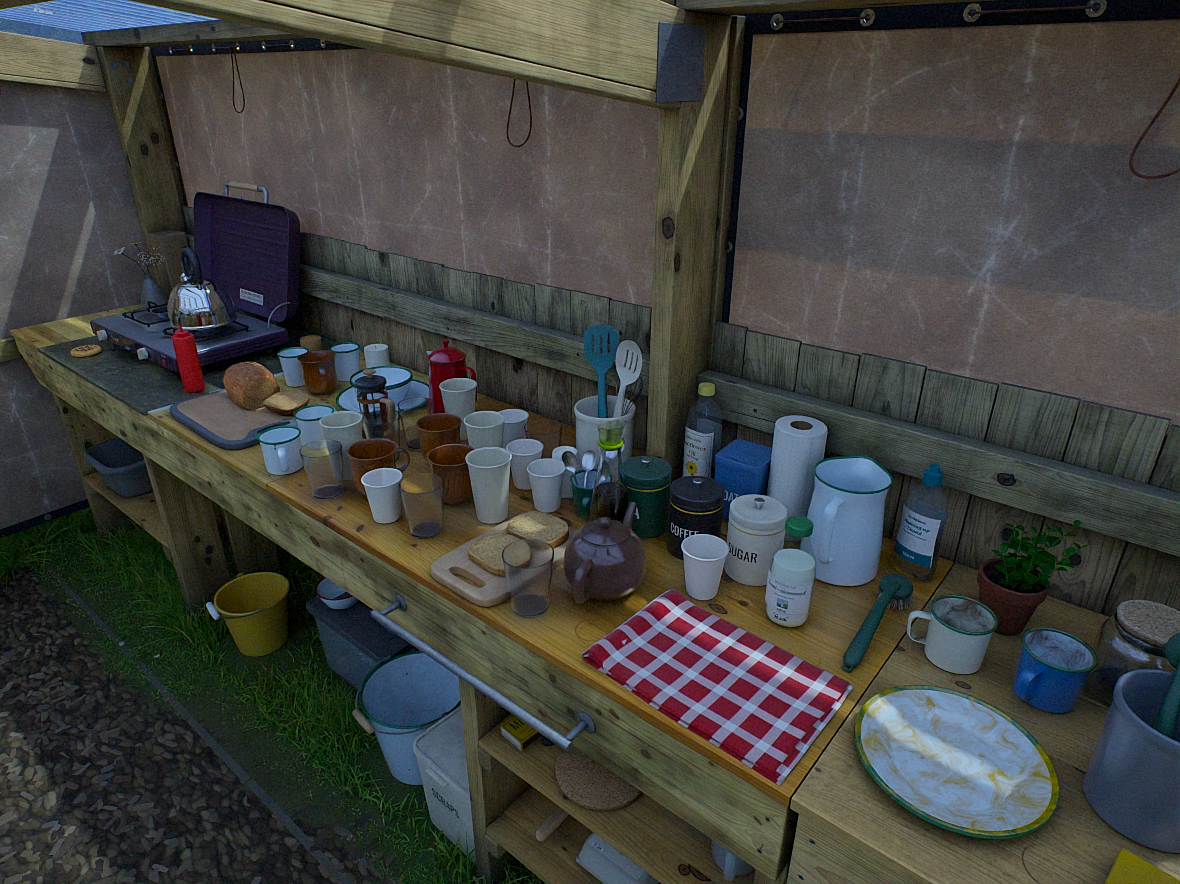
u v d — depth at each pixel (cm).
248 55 238.9
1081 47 106.4
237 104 252.3
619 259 171.4
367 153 216.8
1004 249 121.0
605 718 113.9
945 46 116.9
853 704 108.0
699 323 153.7
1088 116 108.5
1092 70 106.5
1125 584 122.6
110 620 264.3
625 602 129.0
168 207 293.0
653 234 163.2
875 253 134.1
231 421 192.5
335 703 224.1
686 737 103.1
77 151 273.8
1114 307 114.2
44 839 188.5
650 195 160.4
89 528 318.1
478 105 183.4
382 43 84.1
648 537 146.7
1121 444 116.4
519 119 176.5
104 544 295.4
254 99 244.8
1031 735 99.9
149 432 206.7
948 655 112.5
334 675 239.9
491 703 152.5
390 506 149.8
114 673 240.8
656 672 113.0
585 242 176.2
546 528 143.6
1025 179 116.0
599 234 172.7
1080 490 118.4
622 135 159.9
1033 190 115.8
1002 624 120.2
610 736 114.6
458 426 169.5
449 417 175.2
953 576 135.5
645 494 142.6
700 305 152.1
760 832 99.9
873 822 90.9
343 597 234.9
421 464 174.9
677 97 127.1
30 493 293.0
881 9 120.7
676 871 127.2
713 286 153.6
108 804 197.5
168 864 182.4
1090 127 108.8
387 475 153.7
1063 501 120.6
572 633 121.8
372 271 228.5
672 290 142.8
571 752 148.1
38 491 295.0
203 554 251.9
